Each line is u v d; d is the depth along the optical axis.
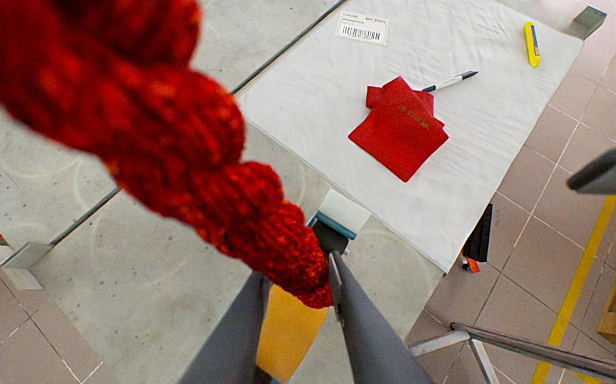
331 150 0.405
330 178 0.388
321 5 0.525
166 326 0.313
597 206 1.479
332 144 0.409
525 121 0.432
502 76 0.469
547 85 0.461
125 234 0.351
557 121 1.684
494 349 1.208
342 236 0.333
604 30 2.004
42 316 1.208
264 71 0.459
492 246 1.381
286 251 0.068
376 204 0.375
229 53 0.472
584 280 1.330
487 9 0.532
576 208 1.471
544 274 1.336
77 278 0.330
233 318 0.078
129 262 0.339
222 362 0.062
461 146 0.414
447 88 0.455
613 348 1.223
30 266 0.334
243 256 0.062
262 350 0.191
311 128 0.419
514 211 1.455
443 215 0.372
